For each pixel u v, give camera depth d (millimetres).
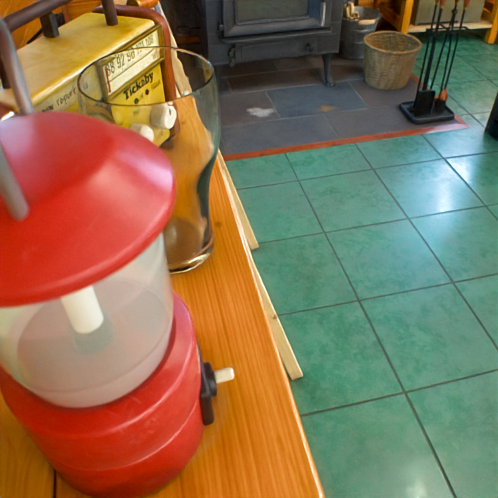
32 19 326
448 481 1077
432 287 1501
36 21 1797
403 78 2413
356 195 1835
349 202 1806
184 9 2752
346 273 1547
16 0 1527
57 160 155
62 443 209
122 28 402
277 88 2470
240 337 340
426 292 1485
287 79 2542
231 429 292
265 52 2256
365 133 2145
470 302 1453
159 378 220
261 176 1934
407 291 1491
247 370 321
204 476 272
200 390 262
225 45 2218
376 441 1152
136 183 163
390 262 1579
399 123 2202
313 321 1411
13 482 268
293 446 284
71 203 148
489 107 2317
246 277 381
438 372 1284
